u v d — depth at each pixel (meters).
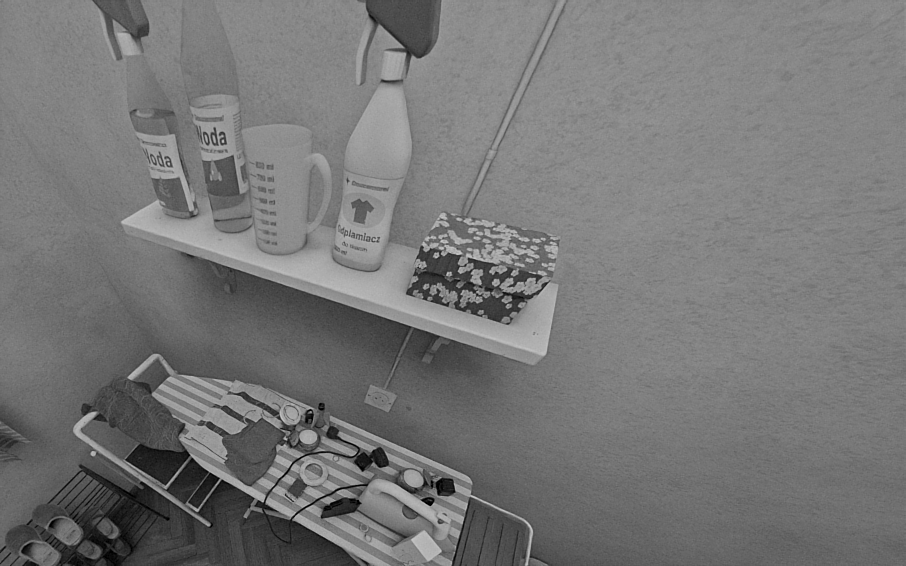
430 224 0.454
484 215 0.414
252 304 0.796
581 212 0.365
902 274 0.290
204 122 0.402
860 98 0.240
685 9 0.247
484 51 0.311
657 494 0.623
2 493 1.076
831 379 0.369
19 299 0.871
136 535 1.622
